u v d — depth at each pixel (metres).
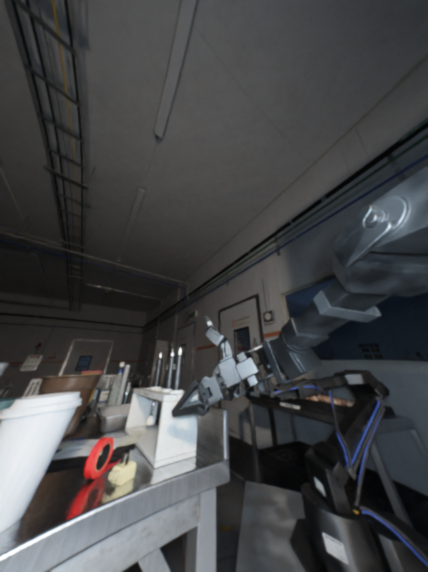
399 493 1.198
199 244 4.017
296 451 1.537
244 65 1.823
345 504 0.493
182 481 0.352
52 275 5.431
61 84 2.000
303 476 1.231
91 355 7.042
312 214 2.232
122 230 3.679
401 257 0.152
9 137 2.434
